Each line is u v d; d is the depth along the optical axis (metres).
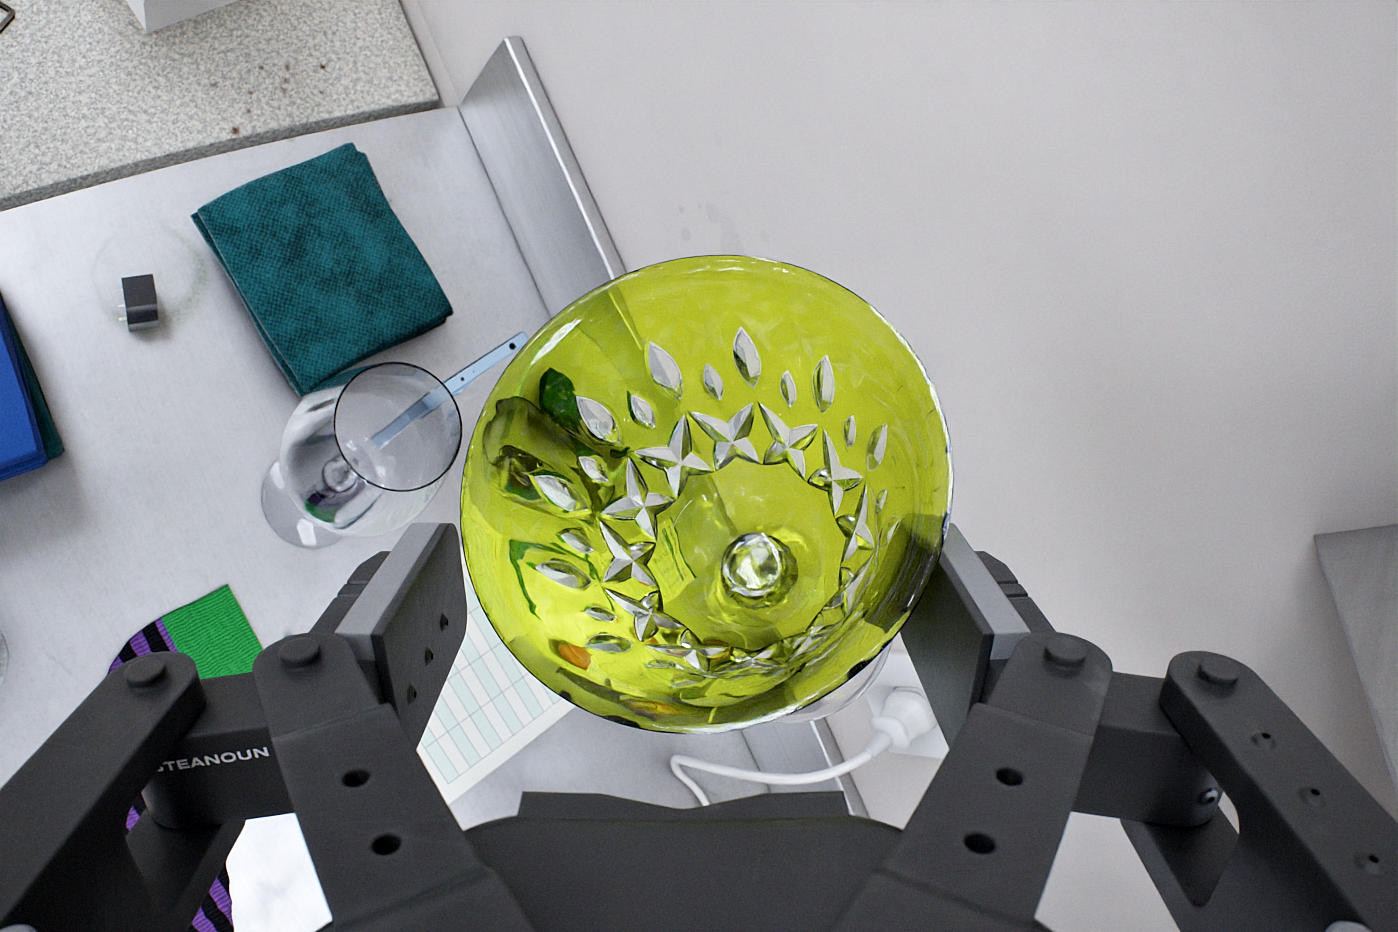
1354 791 0.065
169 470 0.463
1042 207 0.340
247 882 0.441
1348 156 0.241
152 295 0.444
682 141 0.485
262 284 0.478
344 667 0.089
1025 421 0.390
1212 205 0.286
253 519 0.489
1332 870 0.057
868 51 0.371
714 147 0.469
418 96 0.651
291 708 0.081
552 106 0.563
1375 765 0.306
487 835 0.067
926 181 0.378
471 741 0.542
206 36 0.549
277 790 0.088
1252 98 0.258
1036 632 0.105
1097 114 0.305
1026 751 0.069
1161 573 0.362
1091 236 0.329
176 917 0.075
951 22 0.334
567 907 0.060
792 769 0.643
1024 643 0.094
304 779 0.064
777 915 0.059
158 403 0.465
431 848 0.058
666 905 0.060
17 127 0.460
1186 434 0.330
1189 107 0.277
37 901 0.055
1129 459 0.355
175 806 0.084
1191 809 0.085
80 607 0.418
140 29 0.518
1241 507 0.321
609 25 0.489
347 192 0.520
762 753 0.667
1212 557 0.339
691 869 0.064
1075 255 0.338
